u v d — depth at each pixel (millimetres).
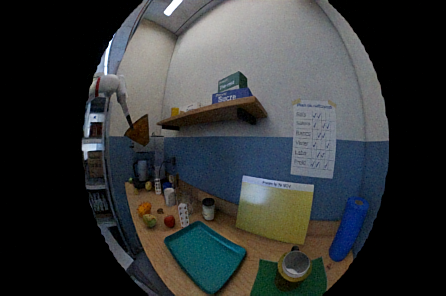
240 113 360
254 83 505
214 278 207
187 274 184
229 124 584
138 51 623
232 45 571
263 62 475
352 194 256
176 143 876
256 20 474
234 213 559
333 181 321
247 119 405
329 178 332
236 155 563
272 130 467
